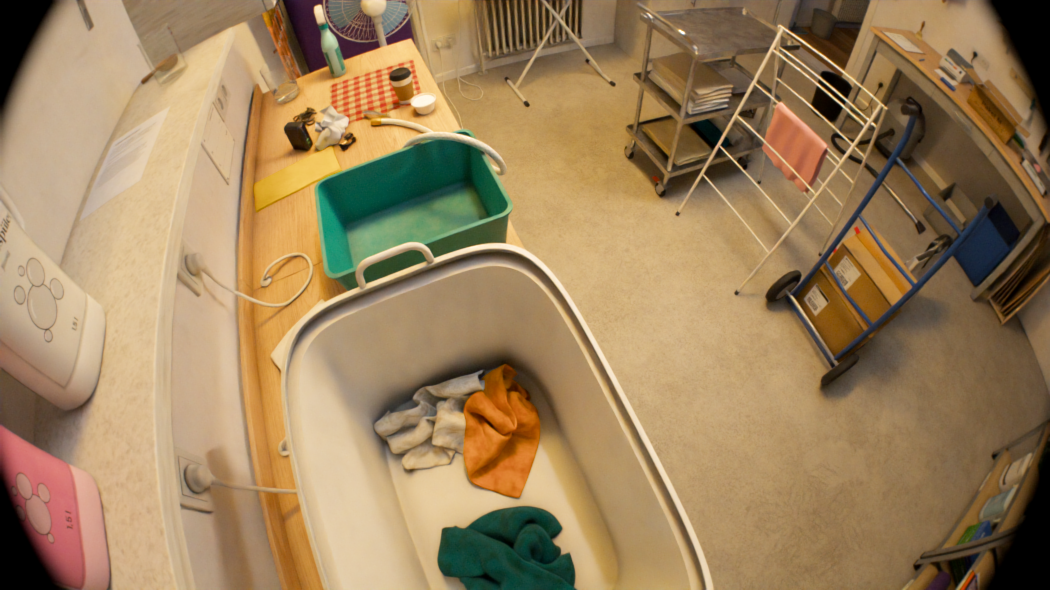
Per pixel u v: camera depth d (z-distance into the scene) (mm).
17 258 161
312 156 1118
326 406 564
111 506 191
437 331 654
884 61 2247
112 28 443
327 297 872
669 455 1509
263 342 822
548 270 566
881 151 2383
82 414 227
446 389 694
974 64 1455
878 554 1166
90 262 315
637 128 2119
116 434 220
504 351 734
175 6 548
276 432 721
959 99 1384
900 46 1625
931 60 1607
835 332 1590
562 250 2016
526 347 698
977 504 1042
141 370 248
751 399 1592
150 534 185
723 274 1905
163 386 253
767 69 2889
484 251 601
